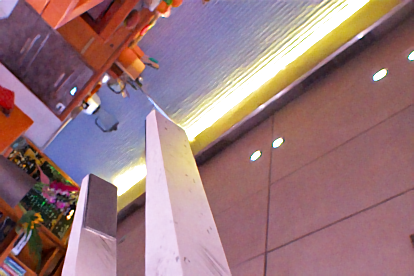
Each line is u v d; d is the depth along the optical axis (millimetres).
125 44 2617
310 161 1871
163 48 3042
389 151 1485
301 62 2539
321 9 2534
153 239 118
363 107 1839
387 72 1880
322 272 1324
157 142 143
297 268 1431
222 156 2859
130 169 3870
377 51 2123
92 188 184
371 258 1208
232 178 2443
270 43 2765
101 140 3770
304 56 2576
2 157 1667
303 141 2062
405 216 1219
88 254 164
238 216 2042
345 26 2376
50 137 4001
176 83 3174
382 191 1367
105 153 3858
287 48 2740
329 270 1306
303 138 2086
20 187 1646
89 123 3707
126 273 2716
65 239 3785
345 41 2211
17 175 1657
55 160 4145
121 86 3208
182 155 148
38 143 4106
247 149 2583
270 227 1747
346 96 2041
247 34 2772
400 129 1525
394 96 1706
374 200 1367
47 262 3585
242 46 2840
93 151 3884
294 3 2565
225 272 115
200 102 3204
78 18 2010
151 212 126
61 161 4119
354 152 1652
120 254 3105
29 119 1793
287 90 2445
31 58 2931
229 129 2733
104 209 182
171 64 3099
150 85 3267
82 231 169
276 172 2055
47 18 848
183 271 101
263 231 1764
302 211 1646
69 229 3879
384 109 1697
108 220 180
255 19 2705
